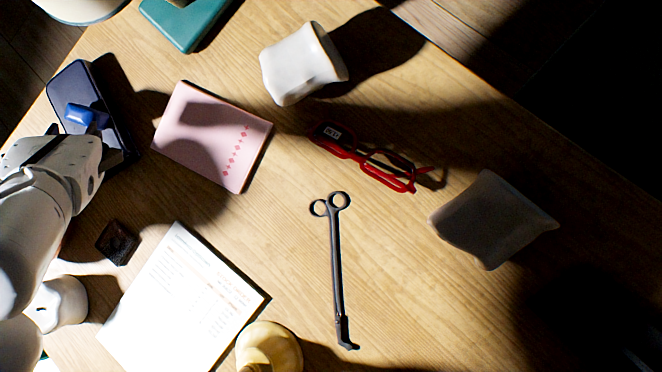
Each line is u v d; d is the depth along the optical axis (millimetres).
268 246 726
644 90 787
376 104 668
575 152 586
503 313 613
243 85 742
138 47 815
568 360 590
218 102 749
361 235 675
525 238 558
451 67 634
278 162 720
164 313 786
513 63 1254
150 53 806
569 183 588
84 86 816
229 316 742
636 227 567
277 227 721
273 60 653
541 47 1233
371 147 670
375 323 668
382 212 664
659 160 781
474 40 1286
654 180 783
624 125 795
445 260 636
